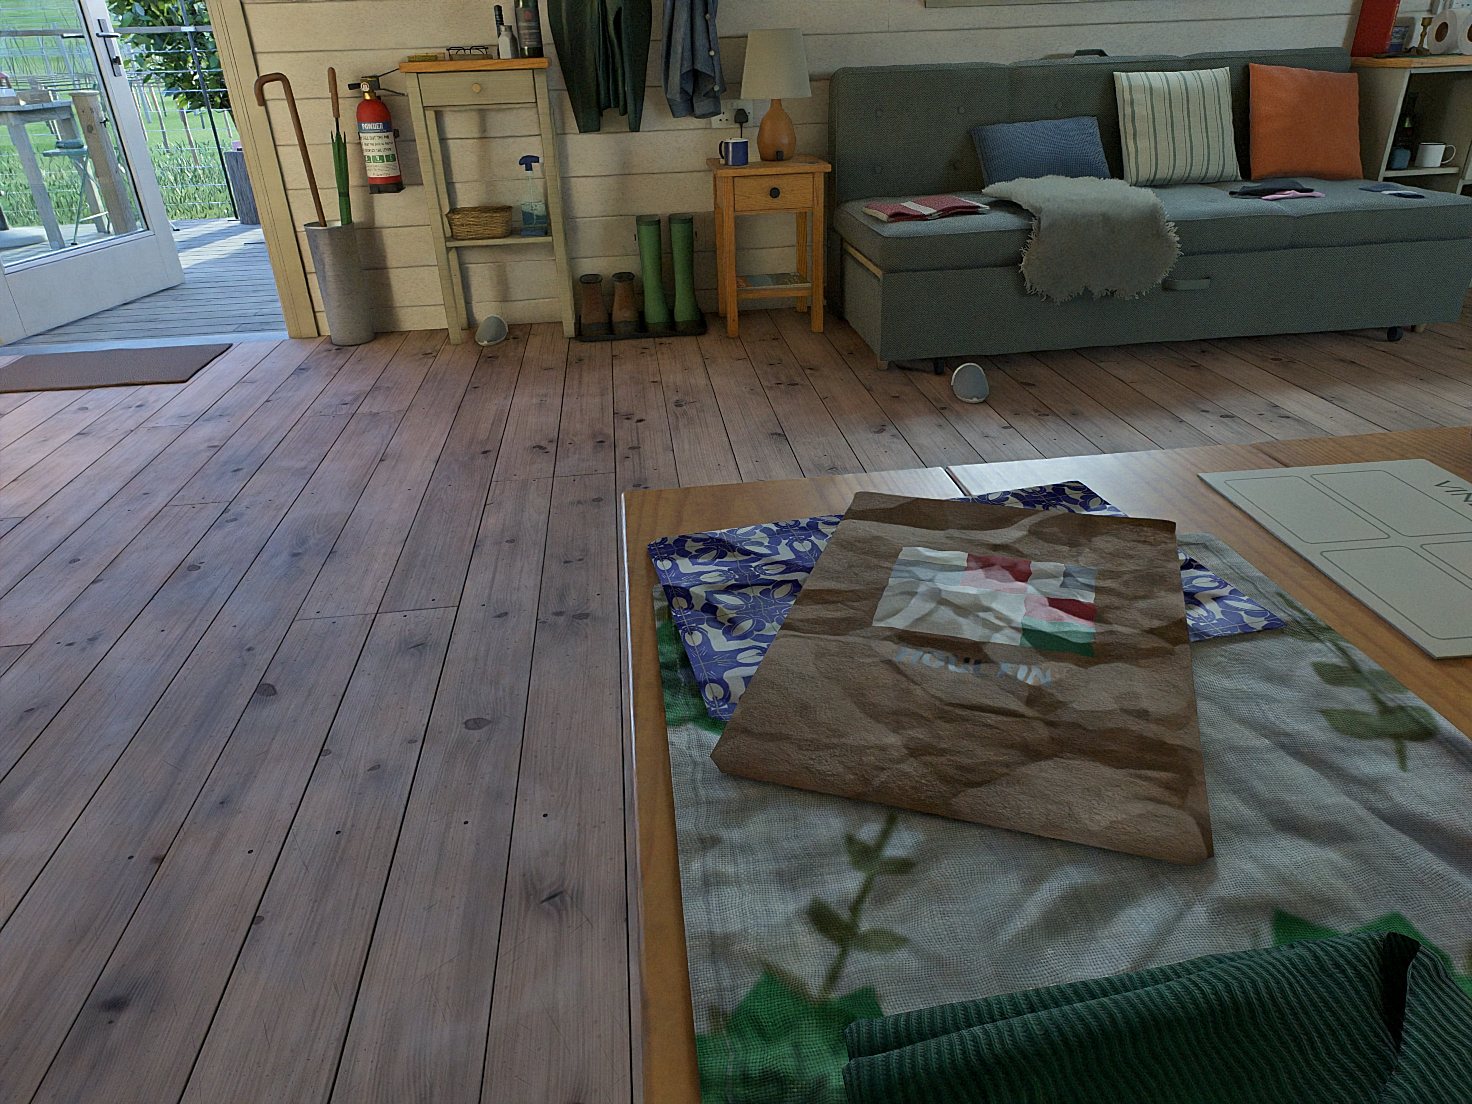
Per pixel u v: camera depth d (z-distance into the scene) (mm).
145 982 1122
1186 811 247
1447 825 243
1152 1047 172
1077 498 419
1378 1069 170
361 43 3283
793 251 3763
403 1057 1028
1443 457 449
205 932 1183
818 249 3385
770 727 282
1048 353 3200
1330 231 2968
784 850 242
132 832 1341
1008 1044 173
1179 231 2911
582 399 2928
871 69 3327
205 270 4887
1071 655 310
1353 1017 178
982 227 2865
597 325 3478
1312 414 2626
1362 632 323
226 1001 1096
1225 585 348
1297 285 3039
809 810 255
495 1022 1061
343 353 3459
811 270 3446
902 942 217
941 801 253
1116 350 3204
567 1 3286
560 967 1122
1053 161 3317
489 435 2678
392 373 3226
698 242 3704
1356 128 3431
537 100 3198
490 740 1493
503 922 1182
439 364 3301
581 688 1607
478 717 1546
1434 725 278
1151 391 2833
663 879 237
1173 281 2957
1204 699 292
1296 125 3370
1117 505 414
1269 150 3382
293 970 1130
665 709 295
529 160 3424
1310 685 296
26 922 1207
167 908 1218
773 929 221
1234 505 411
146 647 1763
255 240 5607
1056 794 255
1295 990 181
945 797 255
